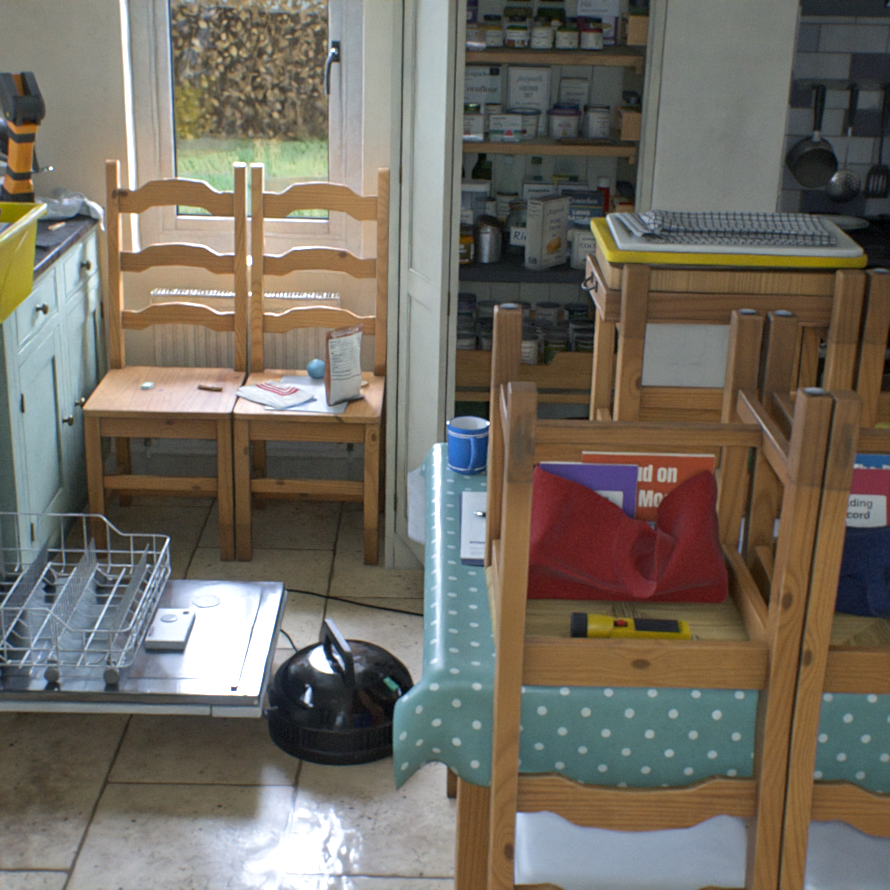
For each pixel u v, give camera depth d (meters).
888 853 2.423
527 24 4.078
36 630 3.420
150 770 3.202
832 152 4.290
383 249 4.333
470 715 2.083
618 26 4.251
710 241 2.560
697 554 2.201
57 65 4.298
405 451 4.017
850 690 2.022
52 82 4.315
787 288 2.569
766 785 2.040
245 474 4.125
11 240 3.176
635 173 4.000
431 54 3.541
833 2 3.765
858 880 2.353
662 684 2.022
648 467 2.208
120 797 3.104
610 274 2.580
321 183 4.303
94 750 3.272
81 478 4.309
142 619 3.296
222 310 4.460
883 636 2.164
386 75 4.310
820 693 1.998
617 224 2.699
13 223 3.344
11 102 3.715
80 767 3.207
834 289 2.532
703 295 2.567
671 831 2.428
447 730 2.084
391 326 3.956
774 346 2.228
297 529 4.460
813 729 2.017
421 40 3.597
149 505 4.611
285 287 4.530
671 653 2.005
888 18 4.254
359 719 3.212
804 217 2.686
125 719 3.399
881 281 2.494
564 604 2.230
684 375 4.009
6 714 3.407
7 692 3.164
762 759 2.033
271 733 3.325
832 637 2.151
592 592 2.246
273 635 3.442
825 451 1.885
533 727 2.083
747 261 2.541
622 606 2.231
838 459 1.871
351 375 4.130
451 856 2.940
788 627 1.967
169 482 4.143
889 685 2.019
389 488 4.119
